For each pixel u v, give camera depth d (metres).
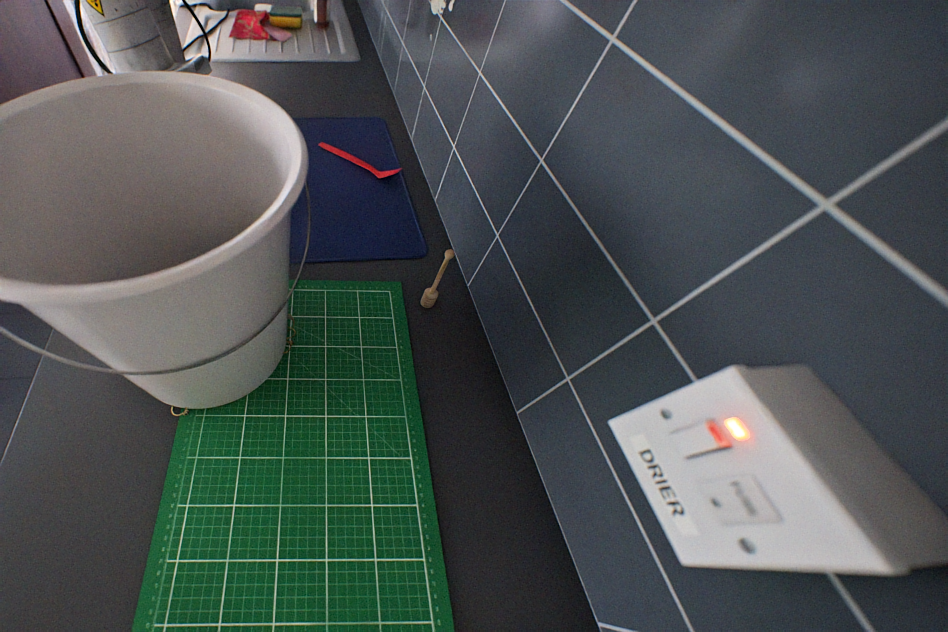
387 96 0.876
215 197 0.429
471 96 0.509
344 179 0.686
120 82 0.328
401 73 0.812
